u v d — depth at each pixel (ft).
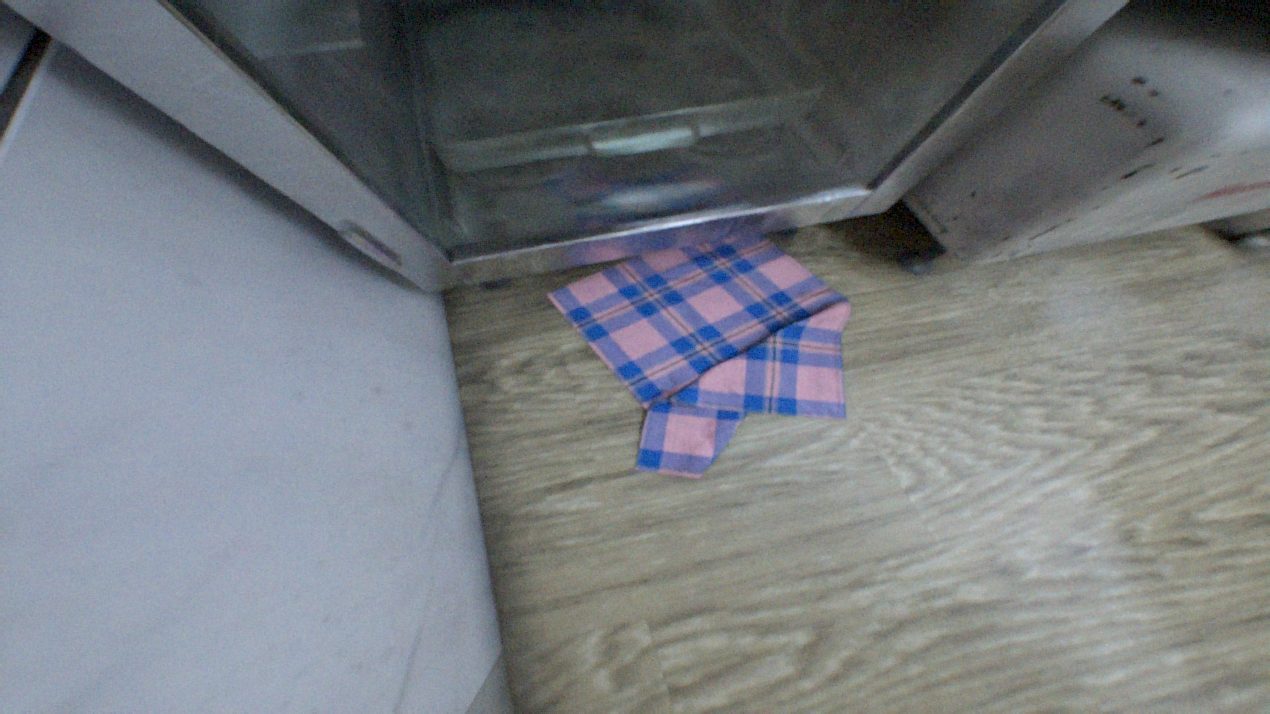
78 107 0.466
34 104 0.425
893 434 1.238
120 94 0.522
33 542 0.321
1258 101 0.675
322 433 0.662
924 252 1.430
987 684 0.972
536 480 1.182
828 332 1.364
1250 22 0.762
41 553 0.323
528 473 1.191
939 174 1.193
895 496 1.160
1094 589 1.057
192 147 0.604
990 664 0.989
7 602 0.299
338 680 0.538
